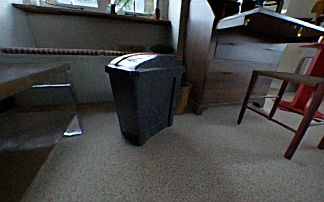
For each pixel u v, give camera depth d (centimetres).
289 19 60.8
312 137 85.9
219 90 105.9
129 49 113.3
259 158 65.0
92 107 109.4
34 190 43.0
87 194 43.6
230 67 100.0
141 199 43.6
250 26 81.0
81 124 74.5
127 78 49.7
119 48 110.5
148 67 54.2
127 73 48.8
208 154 66.4
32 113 63.9
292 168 59.5
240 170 57.5
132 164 57.5
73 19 122.2
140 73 48.8
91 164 55.6
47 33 120.1
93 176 50.3
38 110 97.5
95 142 69.1
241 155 66.6
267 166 60.2
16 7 98.3
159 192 46.4
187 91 98.6
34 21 113.5
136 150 66.1
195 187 49.0
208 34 87.0
